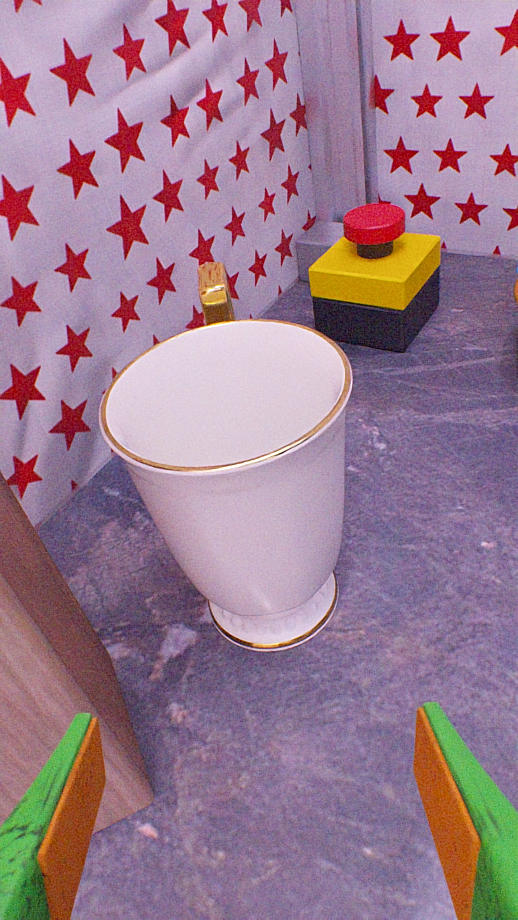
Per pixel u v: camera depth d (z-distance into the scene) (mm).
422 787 127
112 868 217
